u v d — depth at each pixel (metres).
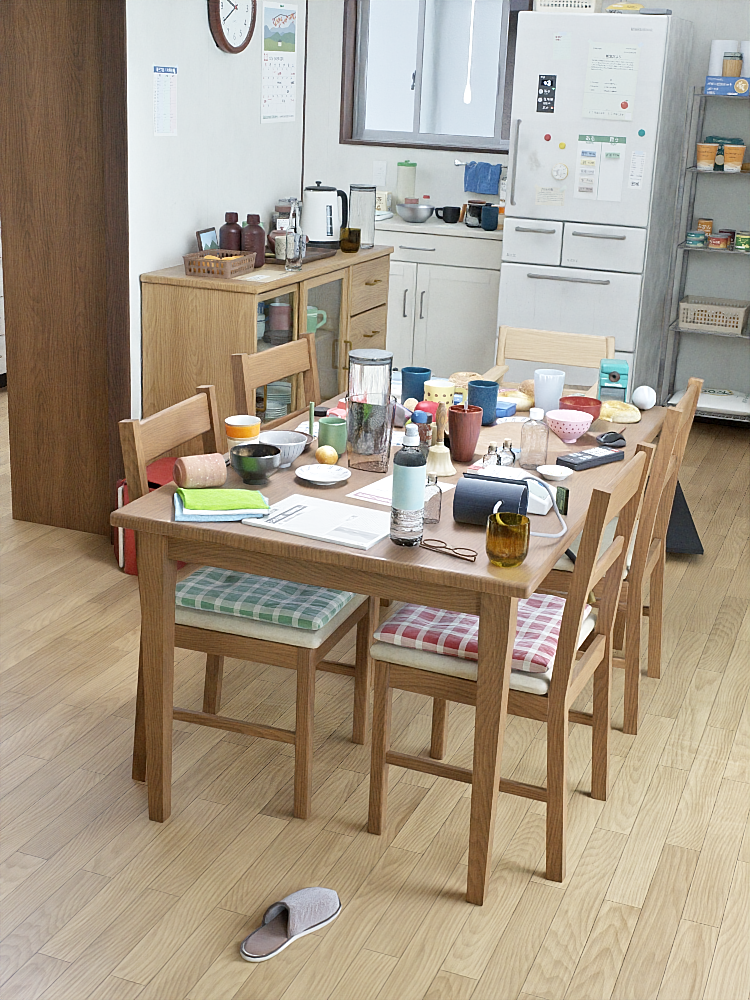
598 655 2.904
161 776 2.853
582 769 3.191
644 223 5.640
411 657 2.728
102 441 4.507
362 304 5.019
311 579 2.599
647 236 5.713
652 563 3.472
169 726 2.843
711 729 3.415
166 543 2.694
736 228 6.185
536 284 5.877
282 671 3.639
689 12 6.011
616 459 3.157
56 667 3.604
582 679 2.789
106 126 4.113
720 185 6.160
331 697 3.501
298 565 2.602
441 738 3.185
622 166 5.608
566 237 5.775
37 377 4.534
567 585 3.320
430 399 3.436
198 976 2.412
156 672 2.779
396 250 6.344
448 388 3.424
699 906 2.679
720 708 3.532
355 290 4.934
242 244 4.475
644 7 5.615
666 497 3.544
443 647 2.713
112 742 3.223
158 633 2.749
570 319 5.864
